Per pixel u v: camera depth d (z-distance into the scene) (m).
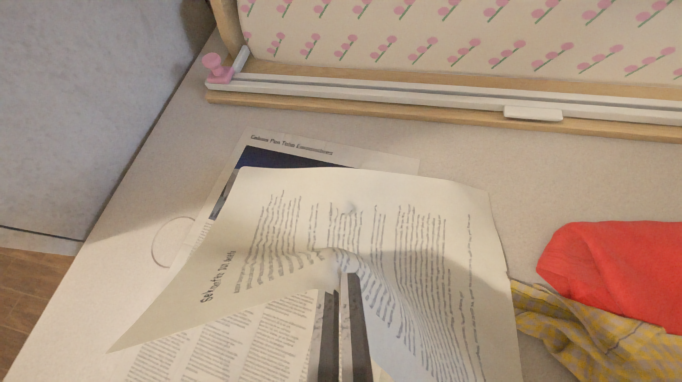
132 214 0.283
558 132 0.275
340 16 0.290
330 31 0.302
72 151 0.269
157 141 0.327
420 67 0.314
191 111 0.345
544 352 0.195
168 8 0.358
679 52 0.249
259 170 0.255
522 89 0.293
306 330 0.216
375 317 0.131
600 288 0.207
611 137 0.267
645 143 0.262
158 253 0.260
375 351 0.124
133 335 0.082
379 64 0.322
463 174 0.266
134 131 0.334
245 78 0.326
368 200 0.231
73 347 0.228
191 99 0.355
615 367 0.165
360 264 0.136
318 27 0.302
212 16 0.445
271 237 0.218
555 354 0.186
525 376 0.189
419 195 0.239
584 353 0.180
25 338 1.099
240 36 0.348
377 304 0.134
